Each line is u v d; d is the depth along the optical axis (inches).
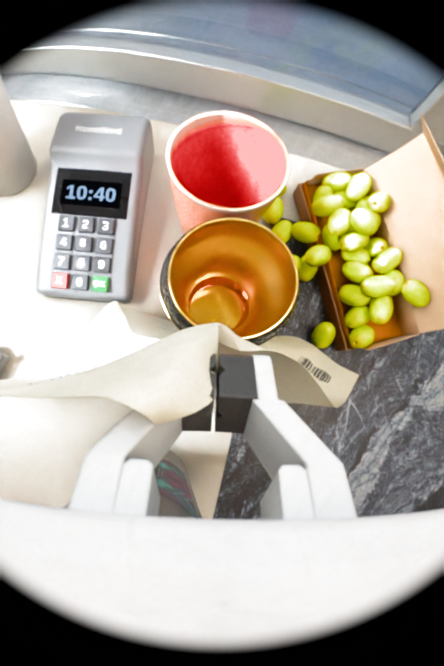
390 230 10.22
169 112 11.81
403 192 9.67
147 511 1.99
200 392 2.74
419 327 9.80
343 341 10.31
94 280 9.41
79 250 9.33
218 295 10.77
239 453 10.08
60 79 11.56
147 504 1.98
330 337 10.11
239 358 3.23
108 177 9.40
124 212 9.51
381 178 10.20
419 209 9.33
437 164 8.54
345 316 10.11
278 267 8.07
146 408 2.35
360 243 9.67
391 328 10.67
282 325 6.84
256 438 2.98
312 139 12.36
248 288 9.50
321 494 2.11
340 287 10.36
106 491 2.02
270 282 8.47
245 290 9.85
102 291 9.46
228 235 8.02
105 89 11.69
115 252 9.58
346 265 10.20
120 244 9.58
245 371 3.09
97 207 9.42
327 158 12.29
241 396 2.83
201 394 2.74
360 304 9.90
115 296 9.66
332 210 9.82
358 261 10.05
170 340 3.44
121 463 2.19
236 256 8.65
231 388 2.90
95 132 9.08
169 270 6.44
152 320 7.96
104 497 1.99
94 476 2.09
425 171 8.93
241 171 9.29
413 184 9.35
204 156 8.74
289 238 10.91
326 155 12.31
